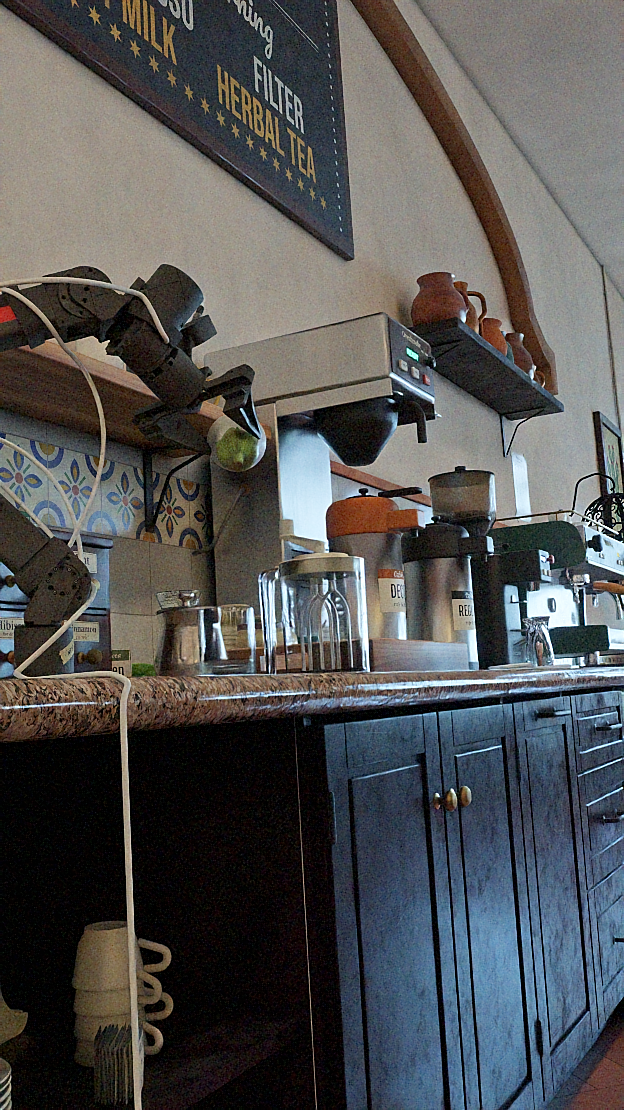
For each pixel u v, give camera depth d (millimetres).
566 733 2368
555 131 5253
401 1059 1437
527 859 2015
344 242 3199
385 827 1479
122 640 2052
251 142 2739
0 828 1561
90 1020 1178
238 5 2766
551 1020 2042
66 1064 1179
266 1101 1316
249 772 1374
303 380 2256
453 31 4396
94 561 1441
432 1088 1515
